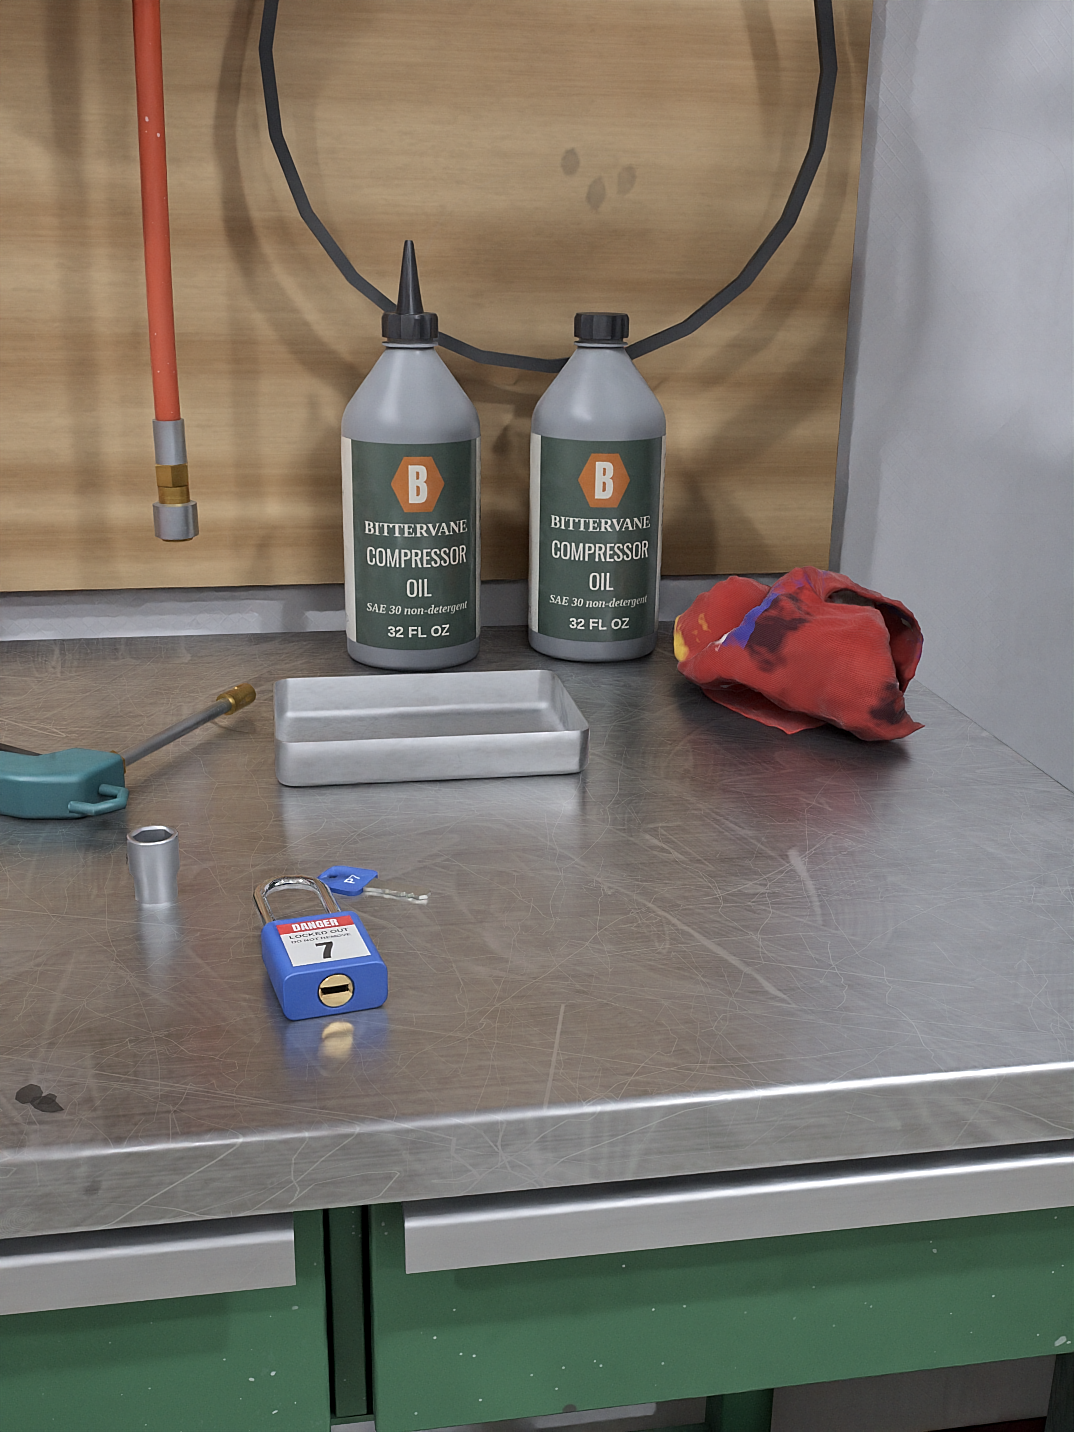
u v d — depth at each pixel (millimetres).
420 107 944
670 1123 492
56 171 920
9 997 545
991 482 1121
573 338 1006
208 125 926
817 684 817
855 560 1122
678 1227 509
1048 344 1094
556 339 1004
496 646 999
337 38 923
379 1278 528
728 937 599
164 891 619
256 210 946
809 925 611
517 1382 553
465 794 743
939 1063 512
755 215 1001
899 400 1088
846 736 836
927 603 1144
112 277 944
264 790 744
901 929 609
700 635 906
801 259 1015
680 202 990
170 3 901
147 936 592
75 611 1035
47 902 620
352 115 938
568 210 979
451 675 854
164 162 861
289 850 674
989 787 764
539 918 613
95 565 999
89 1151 459
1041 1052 520
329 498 1012
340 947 544
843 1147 507
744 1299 559
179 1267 480
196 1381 529
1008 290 1076
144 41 836
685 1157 498
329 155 943
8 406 958
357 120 940
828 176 1001
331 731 826
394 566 915
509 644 1004
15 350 948
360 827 701
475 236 974
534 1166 488
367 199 956
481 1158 484
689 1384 568
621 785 758
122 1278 477
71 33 897
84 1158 459
